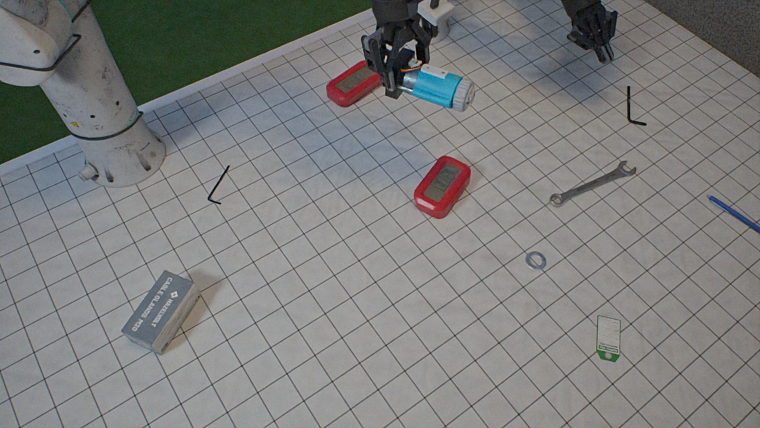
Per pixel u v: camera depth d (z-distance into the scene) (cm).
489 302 98.2
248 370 90.3
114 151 103.2
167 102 122.3
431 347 93.4
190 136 116.8
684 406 89.3
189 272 99.6
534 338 94.8
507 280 100.7
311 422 86.2
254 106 122.0
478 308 97.5
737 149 119.6
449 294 98.8
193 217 105.9
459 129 120.2
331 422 86.3
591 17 119.1
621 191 112.4
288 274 100.0
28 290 96.7
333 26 137.9
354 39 135.1
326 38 134.9
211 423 85.7
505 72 130.4
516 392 89.7
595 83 129.3
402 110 122.7
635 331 96.1
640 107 125.5
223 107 121.6
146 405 86.8
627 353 93.9
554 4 144.9
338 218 106.8
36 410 85.9
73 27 82.7
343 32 136.3
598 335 95.3
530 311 97.5
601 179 113.1
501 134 119.8
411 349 93.1
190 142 115.9
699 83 130.4
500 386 90.2
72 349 91.3
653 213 109.7
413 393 89.1
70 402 86.7
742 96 128.5
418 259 102.5
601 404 89.1
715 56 135.8
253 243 103.2
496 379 90.8
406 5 77.9
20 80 79.1
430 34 88.7
